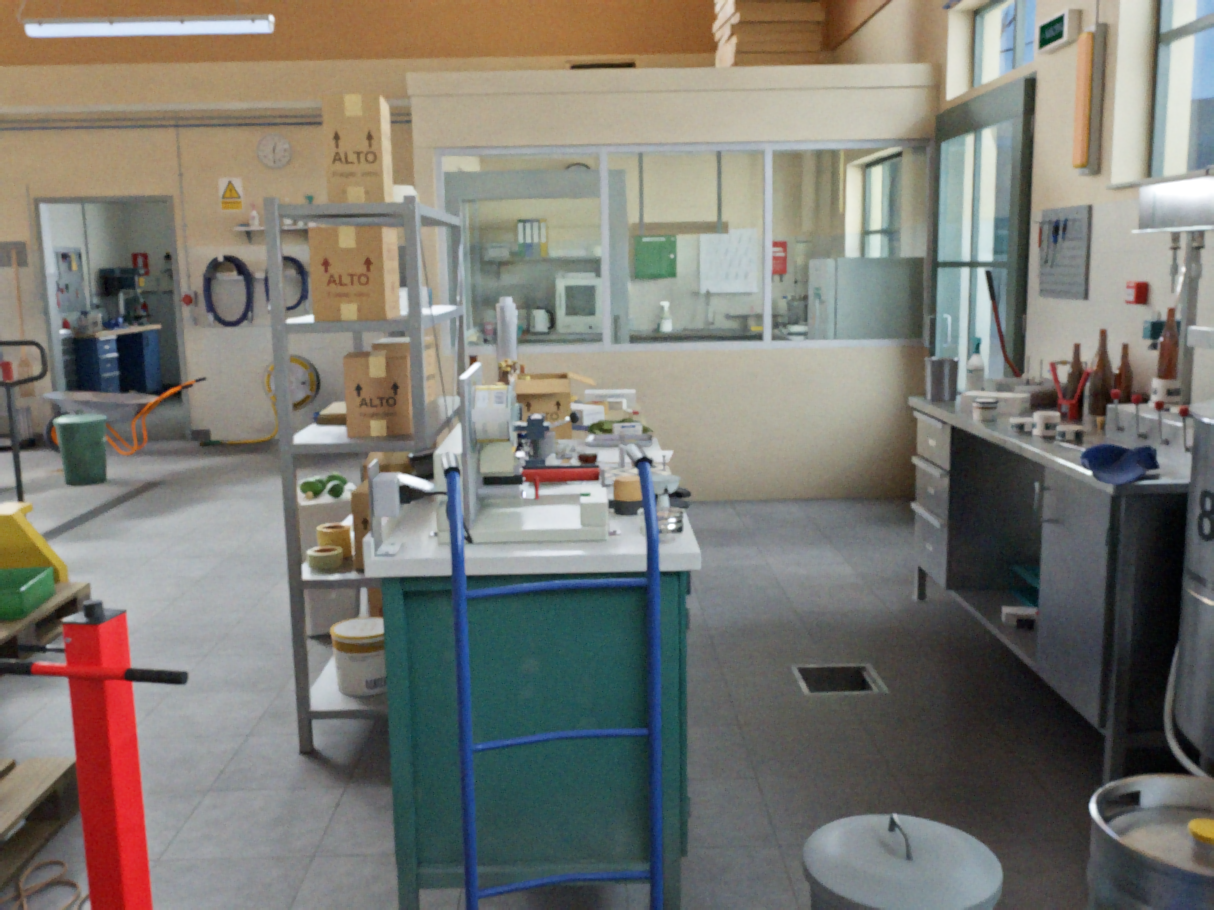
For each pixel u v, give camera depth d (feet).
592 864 8.428
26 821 10.372
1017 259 18.364
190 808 10.720
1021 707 12.736
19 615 15.077
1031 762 11.350
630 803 8.414
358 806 10.696
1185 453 10.715
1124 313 15.084
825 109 22.780
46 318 33.331
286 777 11.336
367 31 32.175
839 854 6.516
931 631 15.382
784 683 13.595
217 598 17.576
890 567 18.602
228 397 33.796
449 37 32.225
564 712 8.294
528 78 22.559
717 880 9.298
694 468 23.927
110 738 5.507
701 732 12.227
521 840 8.452
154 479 27.768
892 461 23.949
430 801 8.394
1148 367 14.464
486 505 9.050
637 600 8.164
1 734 12.532
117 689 5.549
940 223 22.391
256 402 33.829
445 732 8.309
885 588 17.425
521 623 8.182
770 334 23.606
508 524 8.372
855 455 23.920
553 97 22.686
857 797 10.684
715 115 22.776
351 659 12.089
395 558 7.871
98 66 32.248
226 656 14.925
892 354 23.586
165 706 13.248
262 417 33.903
